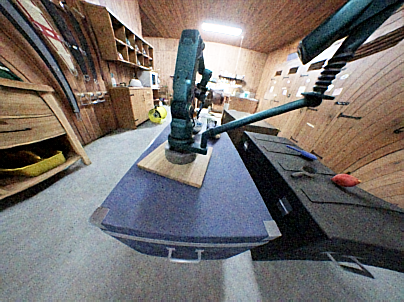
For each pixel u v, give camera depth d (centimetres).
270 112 25.9
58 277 42.6
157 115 240.2
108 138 167.3
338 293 48.6
